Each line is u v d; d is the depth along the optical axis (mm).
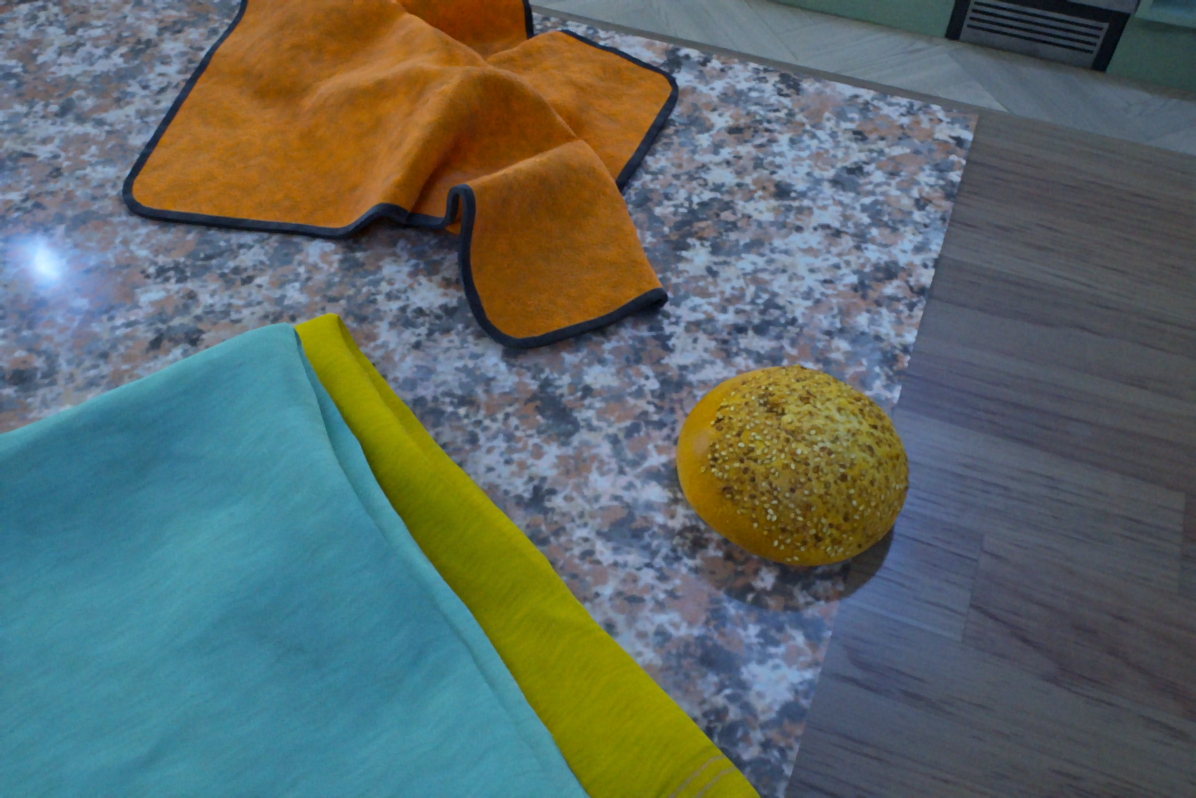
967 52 2066
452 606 323
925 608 344
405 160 435
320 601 321
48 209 457
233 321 418
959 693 327
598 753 301
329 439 358
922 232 449
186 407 359
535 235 432
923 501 369
